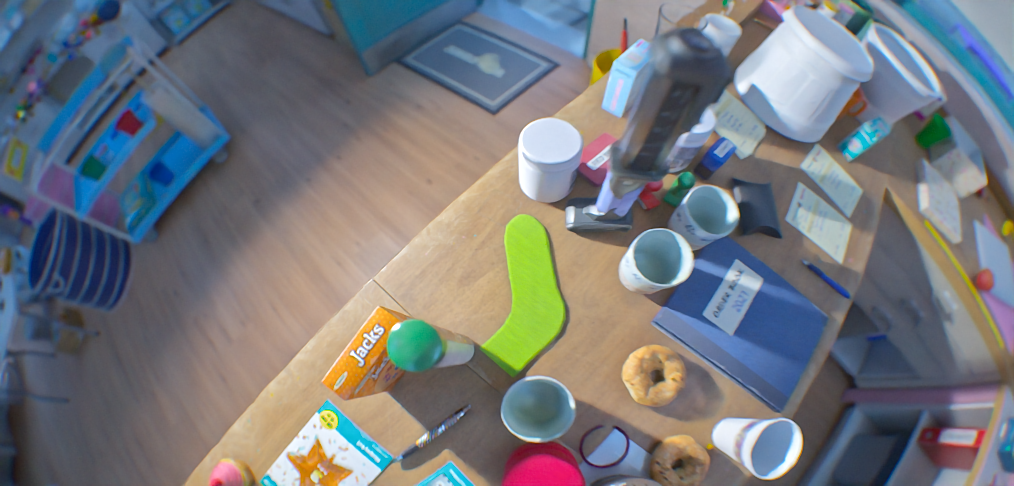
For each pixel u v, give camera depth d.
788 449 0.319
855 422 1.040
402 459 0.429
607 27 1.500
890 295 0.718
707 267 0.484
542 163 0.430
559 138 0.439
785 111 0.524
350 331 0.489
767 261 0.499
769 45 0.494
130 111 1.054
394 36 1.726
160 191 1.523
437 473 0.412
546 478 0.344
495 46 1.880
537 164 0.437
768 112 0.554
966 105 0.486
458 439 0.438
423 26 1.816
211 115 1.629
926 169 0.517
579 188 0.548
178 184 1.493
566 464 0.350
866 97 0.538
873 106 0.534
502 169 0.563
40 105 1.299
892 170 0.550
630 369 0.437
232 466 0.388
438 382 0.464
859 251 0.495
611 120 0.589
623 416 0.439
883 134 0.466
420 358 0.274
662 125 0.276
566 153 0.431
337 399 0.457
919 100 0.418
